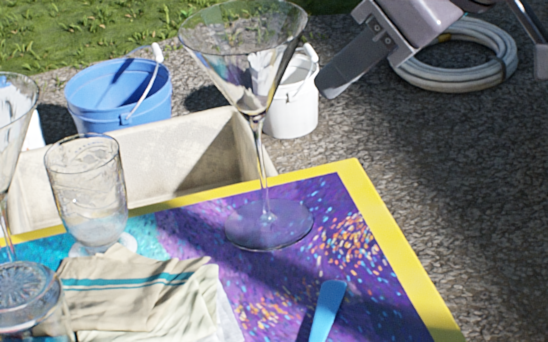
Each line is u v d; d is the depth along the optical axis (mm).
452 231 2833
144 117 3031
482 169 3047
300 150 3221
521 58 3539
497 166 3052
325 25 3868
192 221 1173
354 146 3210
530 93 3355
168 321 1022
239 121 2852
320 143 3241
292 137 3283
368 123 3305
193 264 1084
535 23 754
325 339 1001
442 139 3193
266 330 1020
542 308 2552
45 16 4192
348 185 1201
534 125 3204
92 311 1035
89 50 3907
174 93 3577
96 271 1105
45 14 4207
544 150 3092
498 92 3378
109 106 3262
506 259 2716
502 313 2555
